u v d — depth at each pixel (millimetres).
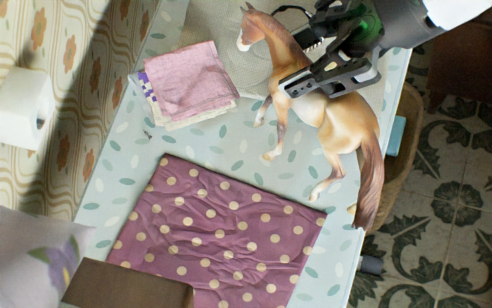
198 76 1631
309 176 1570
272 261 1505
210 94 1619
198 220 1533
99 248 1511
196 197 1549
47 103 1456
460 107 2739
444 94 2666
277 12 1706
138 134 1599
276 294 1481
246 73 1651
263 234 1524
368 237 2564
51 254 480
